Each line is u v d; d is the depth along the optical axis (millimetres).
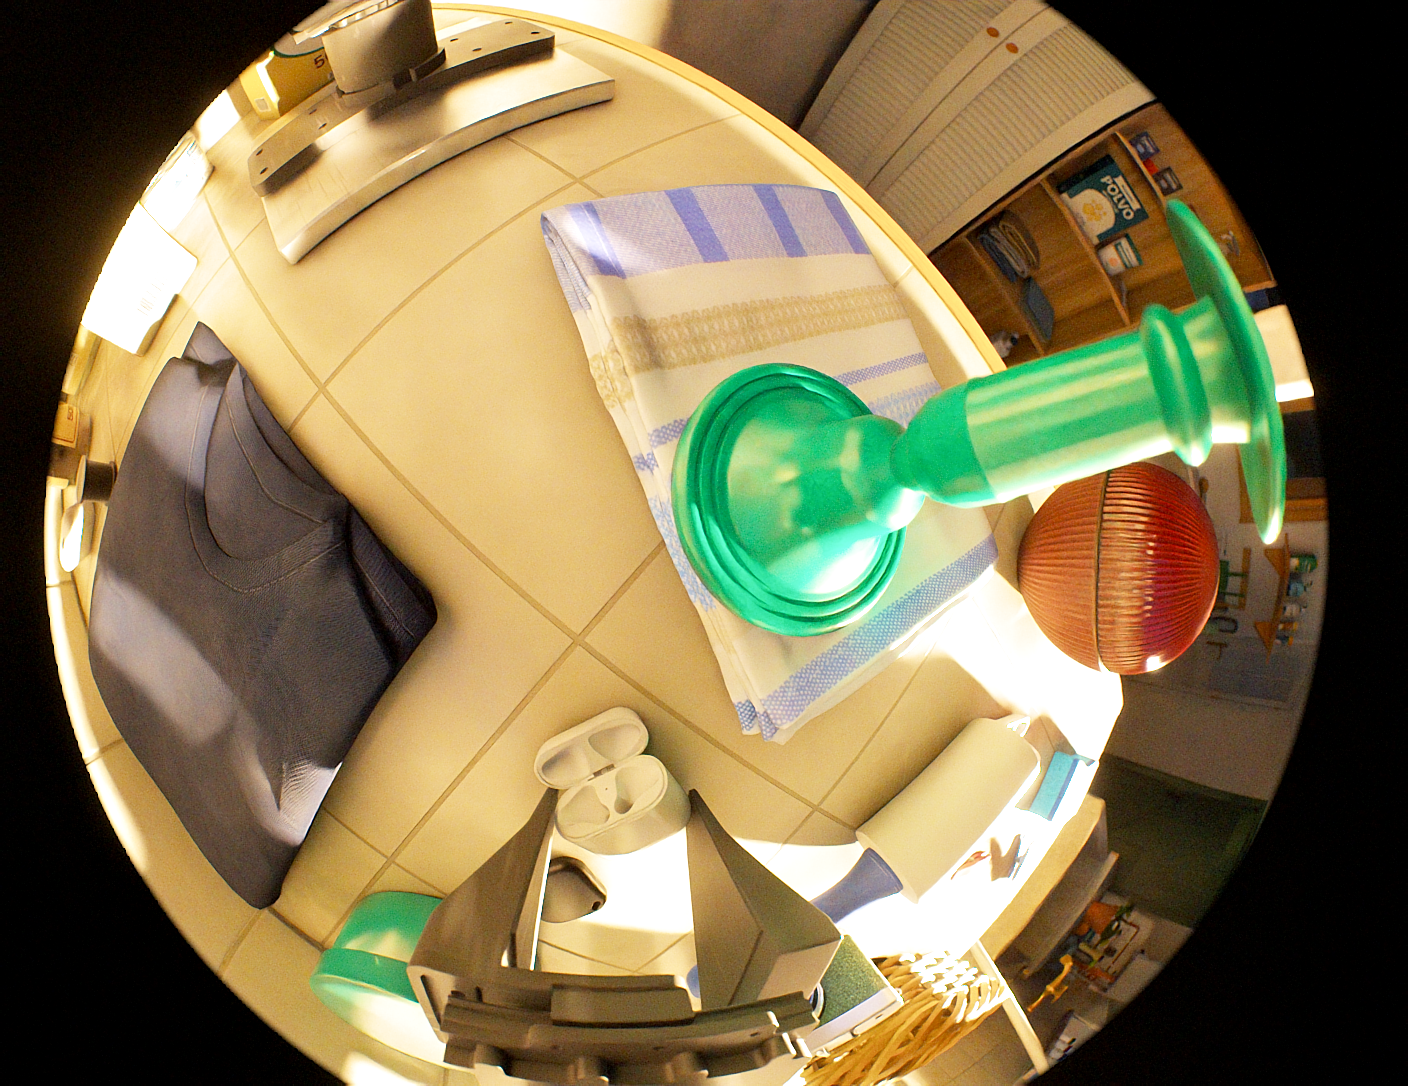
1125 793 1331
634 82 128
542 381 122
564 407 124
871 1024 90
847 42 478
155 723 55
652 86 131
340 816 97
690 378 120
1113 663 113
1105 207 425
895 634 130
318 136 65
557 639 123
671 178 134
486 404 117
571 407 125
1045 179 502
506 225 117
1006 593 184
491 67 94
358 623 92
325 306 98
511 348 119
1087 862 602
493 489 118
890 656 132
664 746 132
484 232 115
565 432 124
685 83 136
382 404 107
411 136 89
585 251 102
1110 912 429
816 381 122
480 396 117
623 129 128
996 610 181
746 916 70
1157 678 1477
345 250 98
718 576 104
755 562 108
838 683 123
